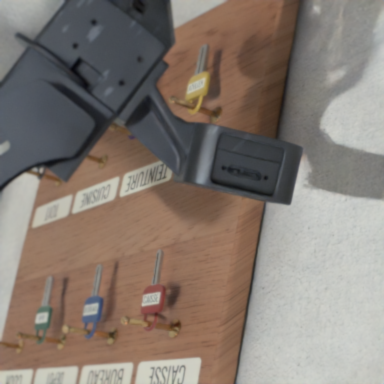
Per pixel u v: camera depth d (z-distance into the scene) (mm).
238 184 356
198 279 621
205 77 660
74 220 796
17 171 322
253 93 651
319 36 658
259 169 358
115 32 342
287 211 613
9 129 320
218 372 576
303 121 636
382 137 570
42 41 333
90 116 329
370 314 525
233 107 665
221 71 696
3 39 1041
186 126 354
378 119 579
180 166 366
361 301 534
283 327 576
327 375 533
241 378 588
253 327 597
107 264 723
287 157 358
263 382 572
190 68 734
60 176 340
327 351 540
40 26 1083
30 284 821
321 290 562
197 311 609
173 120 352
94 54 340
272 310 589
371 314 525
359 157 579
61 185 843
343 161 589
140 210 713
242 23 699
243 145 355
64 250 791
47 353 750
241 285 602
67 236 795
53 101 324
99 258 736
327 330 546
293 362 558
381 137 571
